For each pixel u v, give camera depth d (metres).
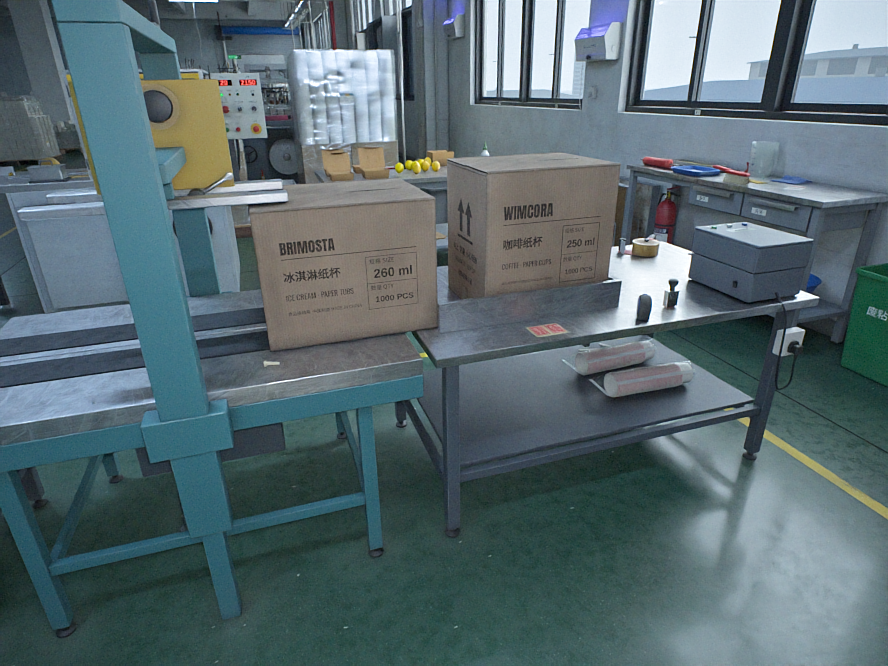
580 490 1.953
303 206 1.402
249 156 6.885
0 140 11.104
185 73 3.115
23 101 10.989
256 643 1.433
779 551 1.684
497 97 6.919
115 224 1.055
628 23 4.330
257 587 1.595
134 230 1.069
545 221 1.597
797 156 3.125
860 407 2.417
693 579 1.594
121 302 3.455
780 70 3.226
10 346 1.567
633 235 4.442
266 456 2.167
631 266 2.155
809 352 2.916
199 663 1.386
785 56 3.190
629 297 1.842
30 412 1.244
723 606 1.510
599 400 2.039
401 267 1.530
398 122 11.315
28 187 3.081
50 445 1.242
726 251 1.814
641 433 1.868
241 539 1.767
